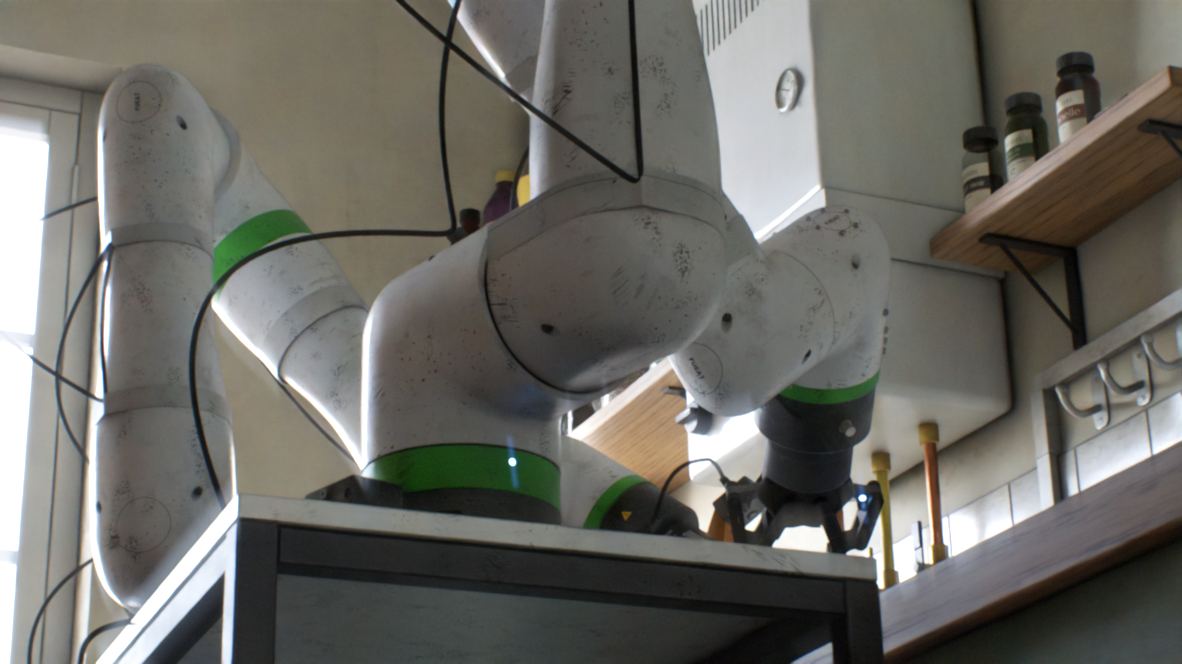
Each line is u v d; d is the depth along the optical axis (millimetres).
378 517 1302
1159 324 2224
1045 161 2228
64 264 3586
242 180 2212
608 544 1352
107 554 1938
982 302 2468
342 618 1465
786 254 1785
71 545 3429
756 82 2621
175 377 1992
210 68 3705
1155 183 2247
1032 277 2355
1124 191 2262
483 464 1492
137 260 2043
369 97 3810
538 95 1480
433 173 3808
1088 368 2329
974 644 1420
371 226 3723
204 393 1998
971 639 1424
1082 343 2343
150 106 2097
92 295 3587
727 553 1381
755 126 2607
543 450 1524
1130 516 1258
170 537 1928
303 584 1391
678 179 1423
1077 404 2347
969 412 2435
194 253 2063
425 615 1463
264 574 1263
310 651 1540
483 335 1468
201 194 2091
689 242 1412
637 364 1451
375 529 1299
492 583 1317
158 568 1923
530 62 1707
